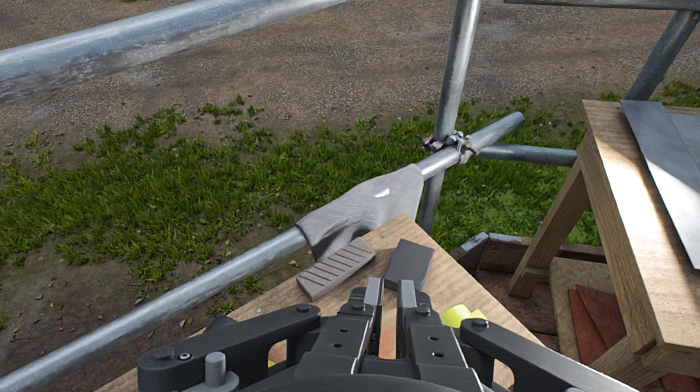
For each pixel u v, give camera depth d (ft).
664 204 2.339
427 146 3.470
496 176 17.381
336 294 2.378
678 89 21.205
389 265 2.388
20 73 1.252
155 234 15.794
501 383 2.007
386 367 0.332
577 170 3.293
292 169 18.247
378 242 2.625
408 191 3.119
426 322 0.420
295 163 18.602
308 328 0.424
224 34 1.552
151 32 1.401
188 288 2.443
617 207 2.346
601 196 2.753
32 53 1.265
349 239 3.151
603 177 2.564
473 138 3.371
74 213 16.612
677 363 2.012
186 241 15.461
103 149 19.543
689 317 1.871
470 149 3.195
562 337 3.733
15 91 1.269
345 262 2.432
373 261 2.527
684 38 2.811
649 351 2.090
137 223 16.394
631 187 2.439
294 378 0.261
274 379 0.308
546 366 0.336
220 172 18.077
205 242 15.620
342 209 2.826
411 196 3.200
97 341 2.230
